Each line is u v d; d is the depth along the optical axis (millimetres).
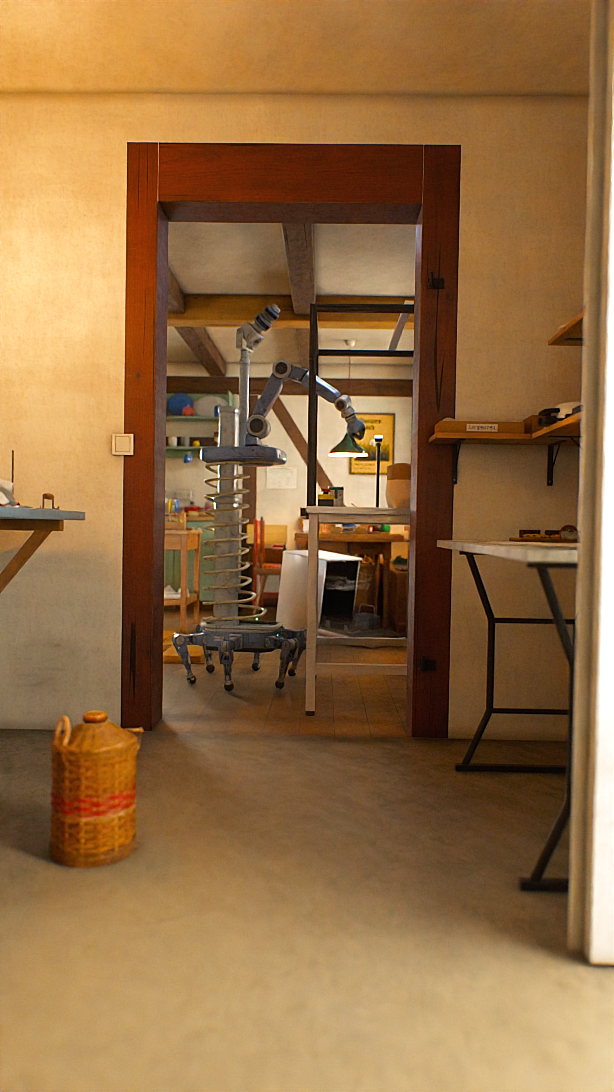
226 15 2439
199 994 1301
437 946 1464
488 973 1377
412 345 6768
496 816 2136
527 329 2883
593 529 1420
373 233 4218
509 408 2891
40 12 2441
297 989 1320
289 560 5507
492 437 2707
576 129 2861
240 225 4138
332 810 2160
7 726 2957
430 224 2879
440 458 2899
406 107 2871
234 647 3672
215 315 5372
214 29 2509
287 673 4174
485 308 2884
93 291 2910
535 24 2457
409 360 7371
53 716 2953
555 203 2870
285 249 4101
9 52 2651
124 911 1576
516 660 2914
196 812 2127
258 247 4460
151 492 2923
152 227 2898
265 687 3800
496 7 2380
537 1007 1281
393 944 1468
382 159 2876
